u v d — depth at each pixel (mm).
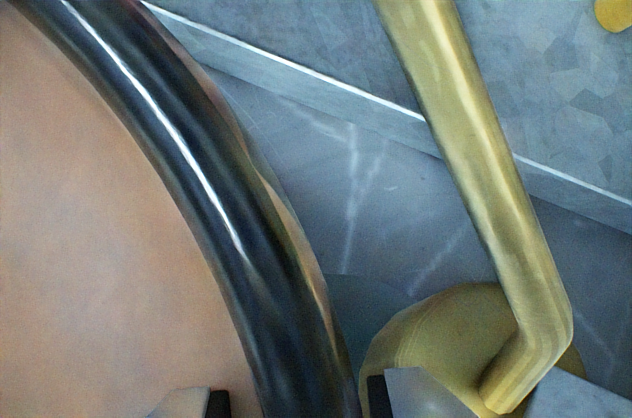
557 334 204
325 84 360
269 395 98
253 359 99
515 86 422
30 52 124
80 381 147
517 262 187
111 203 134
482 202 176
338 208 378
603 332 407
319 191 377
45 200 141
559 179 387
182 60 104
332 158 383
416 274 382
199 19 375
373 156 390
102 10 99
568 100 431
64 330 146
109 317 142
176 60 102
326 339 101
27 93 133
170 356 137
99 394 145
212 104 103
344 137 387
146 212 129
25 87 132
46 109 133
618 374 403
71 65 113
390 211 386
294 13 391
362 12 404
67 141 134
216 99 106
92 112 124
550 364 214
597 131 432
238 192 98
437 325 238
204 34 347
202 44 354
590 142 429
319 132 384
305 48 389
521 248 185
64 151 135
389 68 401
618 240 423
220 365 128
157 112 98
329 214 375
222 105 107
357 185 383
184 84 99
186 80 100
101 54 98
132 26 99
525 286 192
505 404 232
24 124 137
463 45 155
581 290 408
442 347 237
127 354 141
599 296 411
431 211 393
